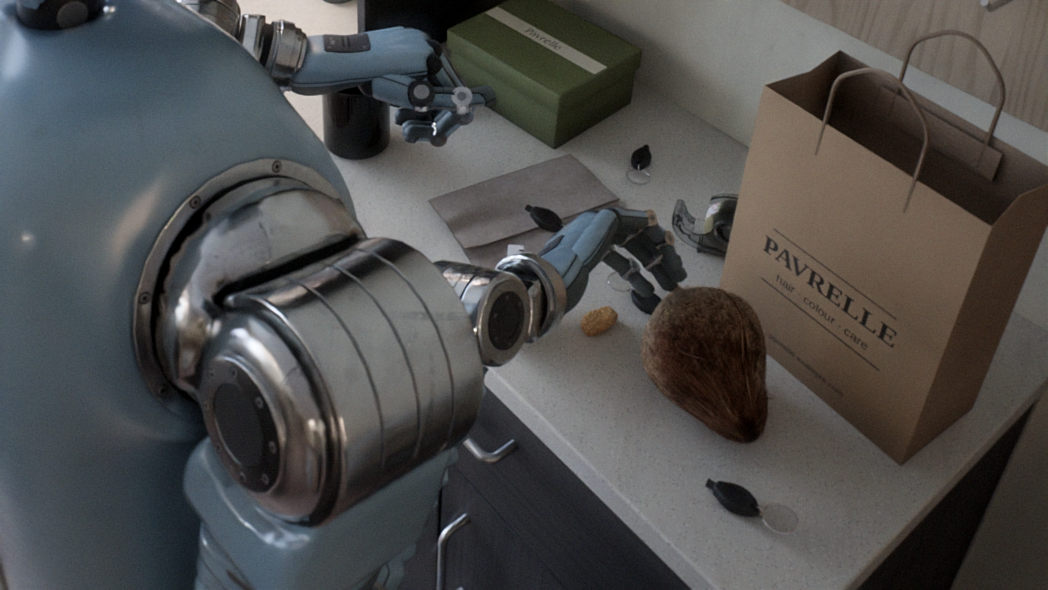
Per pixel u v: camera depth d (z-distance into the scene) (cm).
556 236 92.8
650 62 143.5
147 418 47.0
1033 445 115.1
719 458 95.9
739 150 133.6
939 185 97.1
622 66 135.3
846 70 102.1
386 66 92.6
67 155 44.4
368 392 41.1
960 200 95.7
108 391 45.7
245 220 46.1
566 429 98.1
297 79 92.4
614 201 124.4
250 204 46.8
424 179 127.5
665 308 99.0
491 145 133.3
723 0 130.2
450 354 44.1
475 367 44.9
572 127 133.5
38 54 48.5
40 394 45.6
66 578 51.9
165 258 46.5
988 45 103.5
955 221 83.9
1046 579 119.0
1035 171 88.9
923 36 93.9
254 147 49.4
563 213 122.0
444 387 43.7
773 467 95.2
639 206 124.3
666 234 96.3
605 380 102.9
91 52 48.9
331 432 40.4
